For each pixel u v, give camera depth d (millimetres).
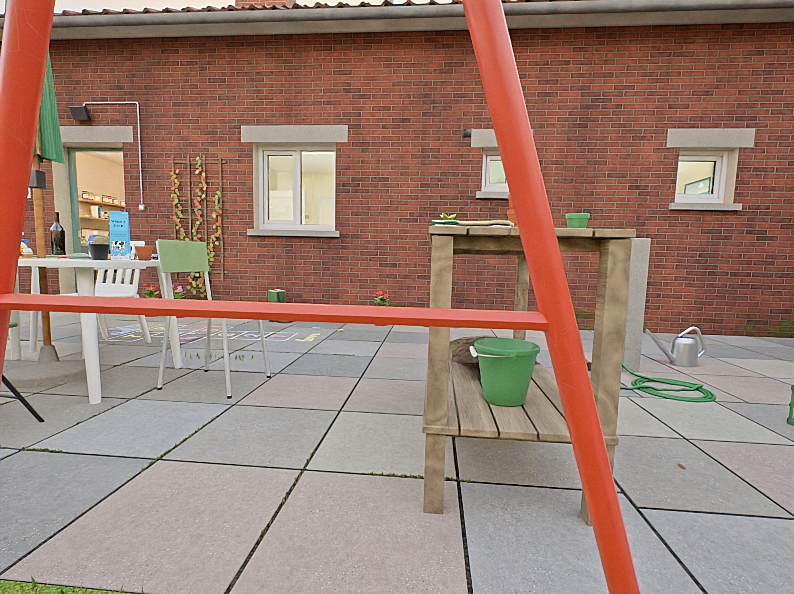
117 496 1219
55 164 4897
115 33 4533
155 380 2337
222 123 4621
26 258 2019
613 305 1070
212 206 4729
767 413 2052
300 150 4728
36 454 1458
